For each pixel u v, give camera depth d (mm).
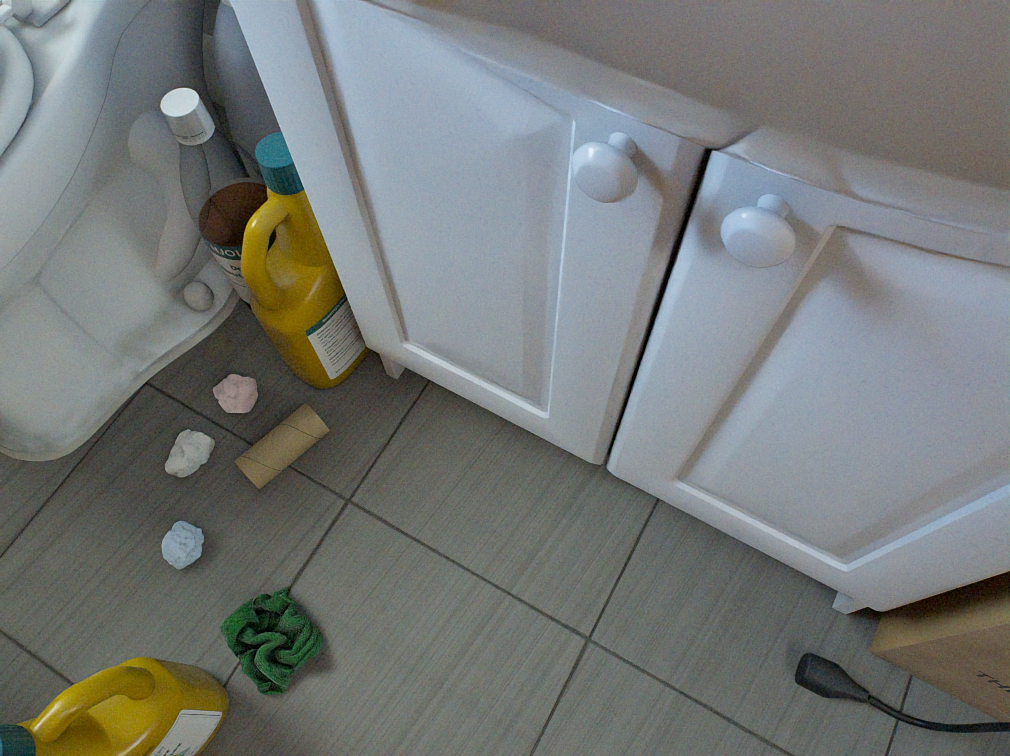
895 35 69
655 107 119
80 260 781
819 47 77
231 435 872
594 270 448
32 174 588
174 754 661
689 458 613
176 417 883
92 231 776
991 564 492
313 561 807
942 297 325
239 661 765
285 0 387
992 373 347
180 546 783
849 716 731
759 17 76
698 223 370
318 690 751
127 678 575
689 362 479
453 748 725
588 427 657
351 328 835
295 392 895
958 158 87
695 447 589
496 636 770
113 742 585
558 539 813
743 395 488
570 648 764
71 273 779
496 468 849
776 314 397
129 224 819
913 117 82
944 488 449
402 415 880
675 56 93
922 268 322
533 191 417
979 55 67
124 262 839
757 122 103
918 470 445
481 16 112
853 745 720
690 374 491
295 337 769
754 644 762
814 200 317
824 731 726
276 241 755
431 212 491
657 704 739
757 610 777
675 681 748
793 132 101
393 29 368
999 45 65
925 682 743
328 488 844
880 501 500
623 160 327
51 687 755
